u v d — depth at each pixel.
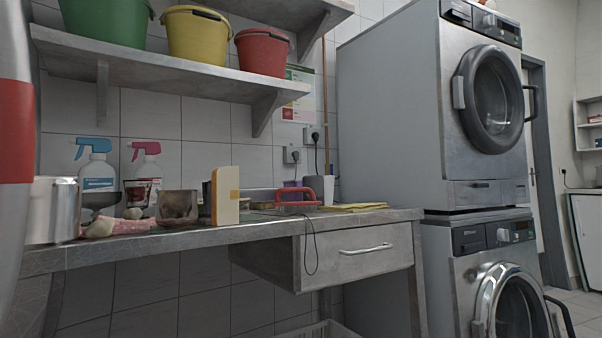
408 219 1.074
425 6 1.236
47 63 0.976
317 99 1.670
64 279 1.004
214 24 1.119
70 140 0.966
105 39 0.953
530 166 3.194
